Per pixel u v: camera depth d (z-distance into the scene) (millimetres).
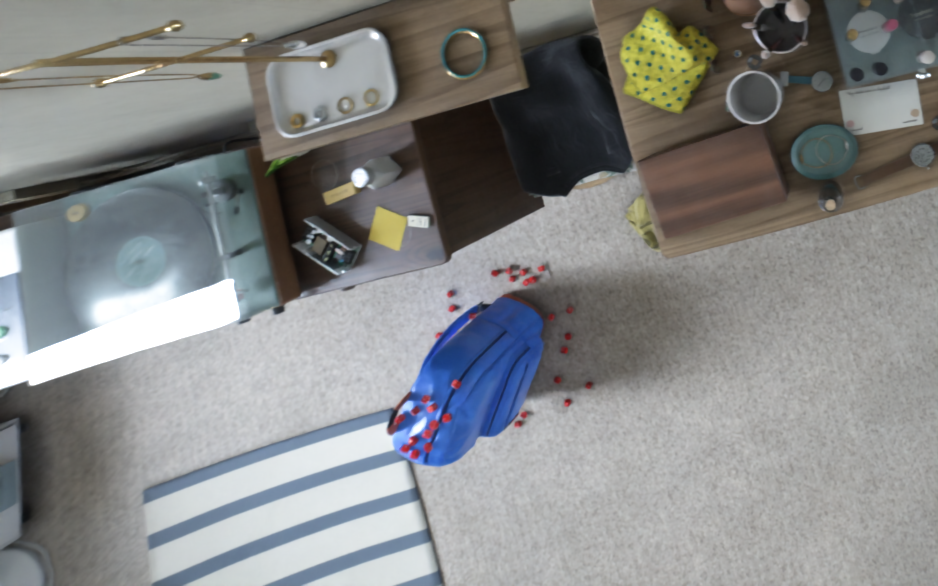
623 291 1870
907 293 1847
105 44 523
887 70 920
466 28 844
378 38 846
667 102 1079
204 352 1889
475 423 1501
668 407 1837
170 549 1833
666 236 1003
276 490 1841
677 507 1809
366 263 1285
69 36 624
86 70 750
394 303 1885
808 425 1821
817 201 1075
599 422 1838
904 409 1817
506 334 1681
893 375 1827
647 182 1011
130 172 1735
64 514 1862
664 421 1833
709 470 1817
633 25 1108
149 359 1893
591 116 1437
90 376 1894
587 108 1430
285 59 767
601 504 1816
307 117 842
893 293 1848
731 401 1833
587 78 1398
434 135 1392
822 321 1847
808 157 1077
